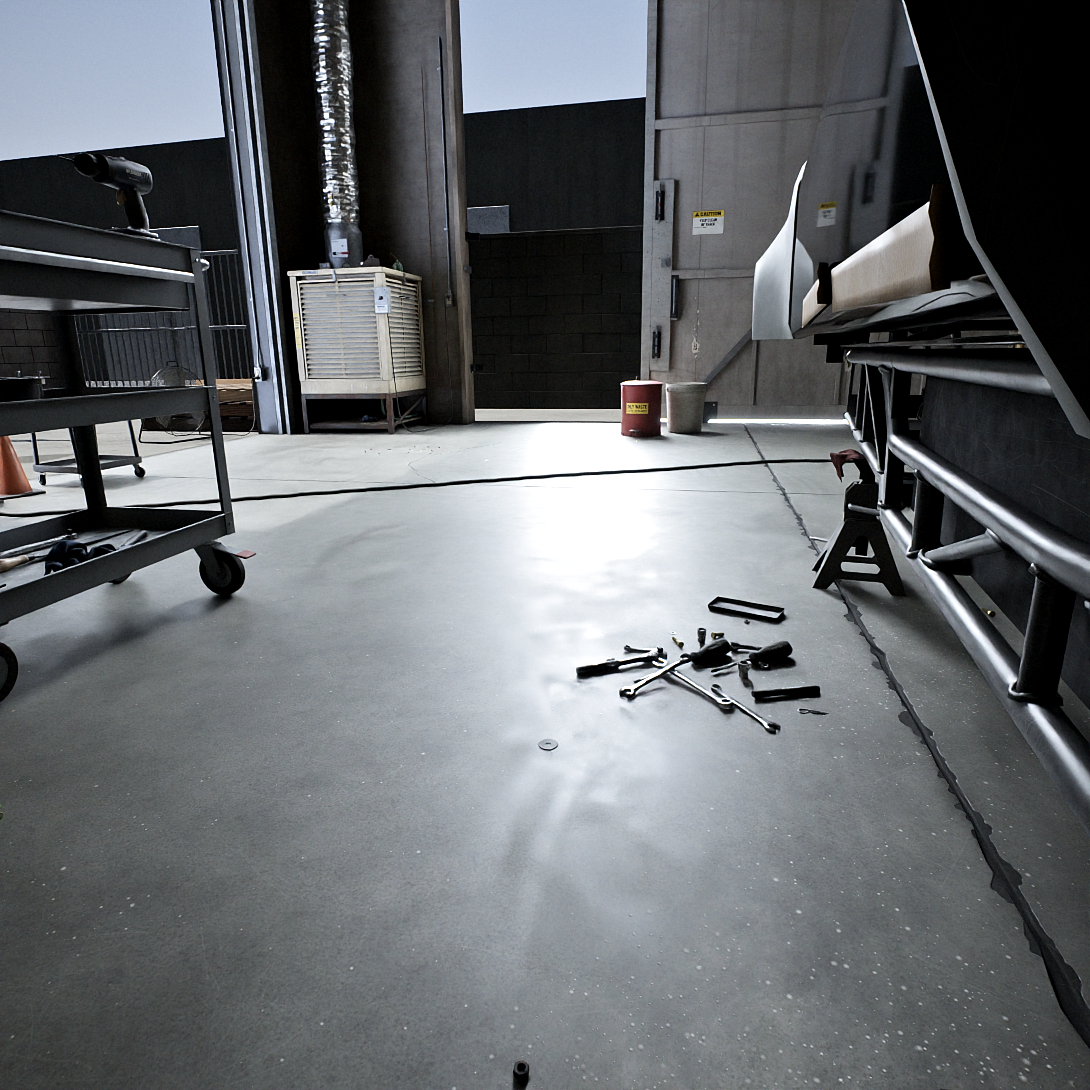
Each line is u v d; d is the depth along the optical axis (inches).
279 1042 25.41
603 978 27.90
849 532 72.54
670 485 129.53
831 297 31.30
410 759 43.33
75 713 49.43
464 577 78.35
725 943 29.46
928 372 33.05
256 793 40.13
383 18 218.36
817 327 40.86
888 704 49.01
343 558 86.37
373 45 221.05
